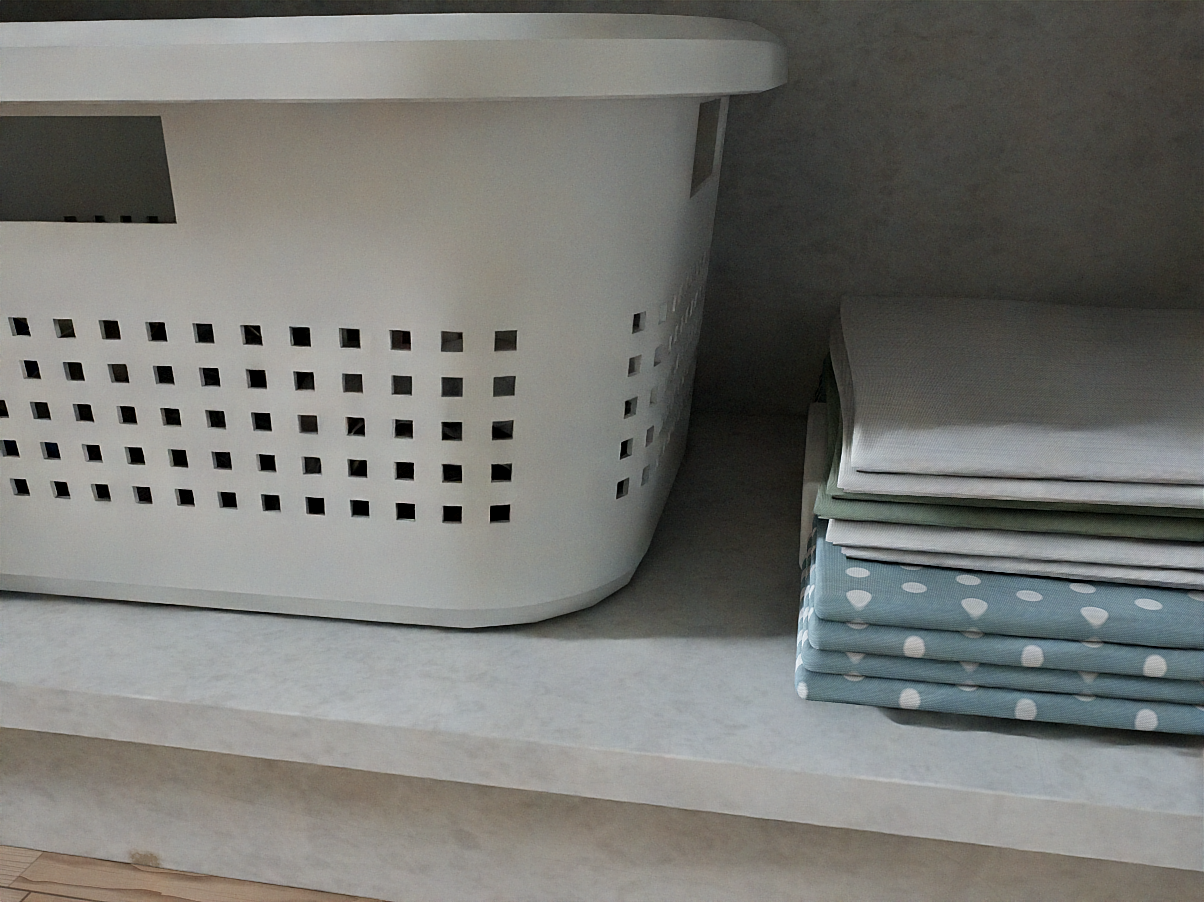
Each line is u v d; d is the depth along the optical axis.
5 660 0.381
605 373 0.366
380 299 0.344
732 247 0.616
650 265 0.365
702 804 0.327
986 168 0.577
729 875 0.369
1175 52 0.543
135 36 0.305
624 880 0.378
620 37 0.298
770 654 0.379
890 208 0.592
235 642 0.391
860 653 0.332
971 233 0.588
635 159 0.343
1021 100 0.564
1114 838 0.303
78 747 0.410
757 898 0.369
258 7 0.629
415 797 0.385
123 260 0.356
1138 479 0.322
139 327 0.365
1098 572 0.330
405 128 0.322
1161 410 0.369
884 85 0.574
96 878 0.416
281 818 0.400
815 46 0.576
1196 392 0.388
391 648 0.386
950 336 0.473
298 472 0.375
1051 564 0.334
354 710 0.349
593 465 0.378
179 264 0.353
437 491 0.368
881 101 0.577
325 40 0.293
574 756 0.331
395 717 0.344
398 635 0.394
